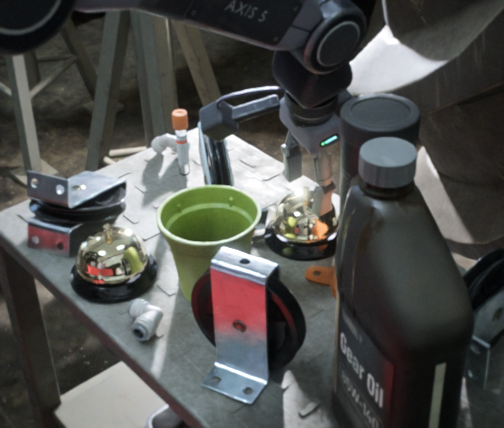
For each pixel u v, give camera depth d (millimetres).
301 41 623
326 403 692
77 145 2045
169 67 1435
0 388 1404
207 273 685
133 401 1076
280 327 683
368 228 544
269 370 724
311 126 724
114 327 774
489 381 707
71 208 853
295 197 854
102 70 1563
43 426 1077
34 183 1901
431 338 524
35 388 1038
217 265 669
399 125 583
